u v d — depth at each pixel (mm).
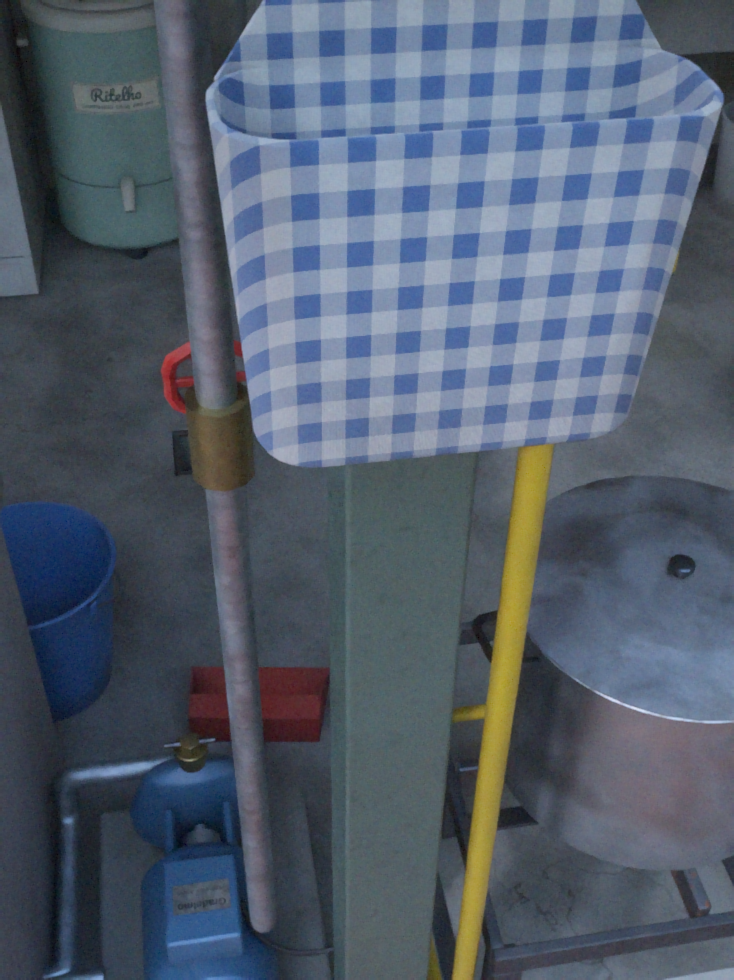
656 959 1548
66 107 2645
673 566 1079
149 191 2776
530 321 513
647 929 1111
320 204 454
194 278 654
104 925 1469
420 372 522
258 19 478
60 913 1445
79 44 2533
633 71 517
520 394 542
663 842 1108
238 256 483
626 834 1111
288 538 2151
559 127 449
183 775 1401
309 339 499
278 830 1574
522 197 468
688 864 1136
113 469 2293
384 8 484
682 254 2955
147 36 2555
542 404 548
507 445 564
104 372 2540
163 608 2014
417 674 807
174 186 625
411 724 843
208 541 2142
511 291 499
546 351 526
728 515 1167
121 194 2763
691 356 2611
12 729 1352
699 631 1043
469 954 1072
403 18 488
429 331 507
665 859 1127
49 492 2239
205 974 1218
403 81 505
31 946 1330
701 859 1135
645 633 1041
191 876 1260
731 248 2981
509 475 2294
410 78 504
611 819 1103
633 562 1107
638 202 479
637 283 509
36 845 1430
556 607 1072
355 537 710
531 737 1122
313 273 476
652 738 1013
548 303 507
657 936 1109
